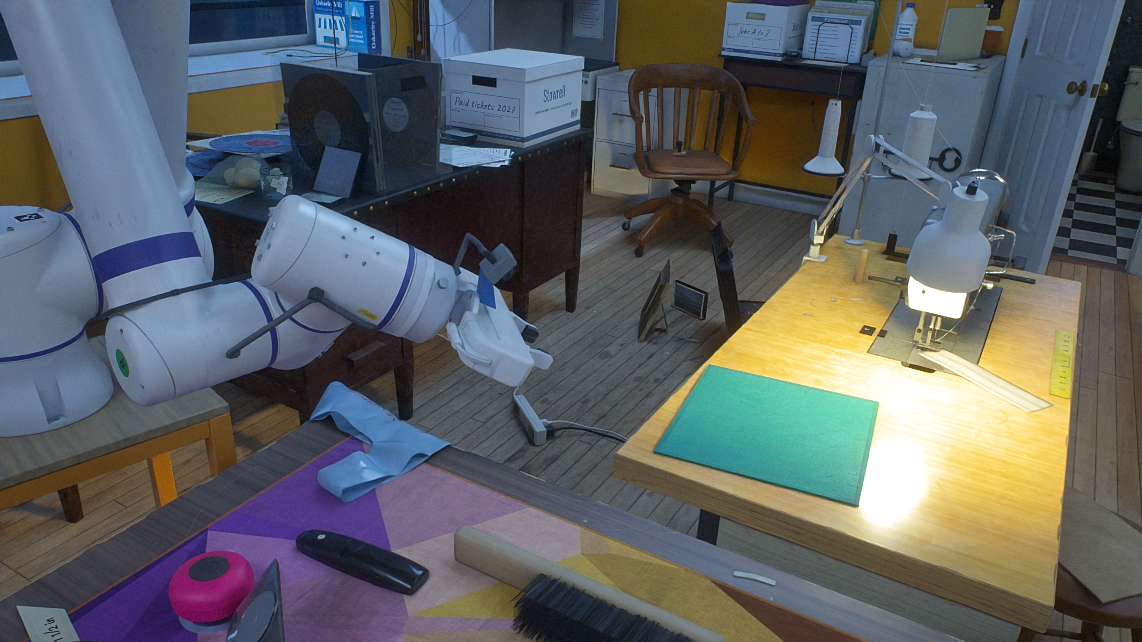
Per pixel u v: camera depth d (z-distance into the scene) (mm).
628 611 897
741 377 1428
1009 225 4210
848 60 4366
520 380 904
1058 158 3778
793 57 4452
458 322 949
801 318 1673
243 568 921
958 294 1453
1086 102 3578
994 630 1020
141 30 1027
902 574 1040
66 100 815
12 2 810
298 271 832
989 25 4214
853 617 965
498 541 983
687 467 1182
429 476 1177
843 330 1629
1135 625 1415
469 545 990
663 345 3285
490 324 940
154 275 834
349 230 859
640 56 5199
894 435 1284
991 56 4078
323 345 971
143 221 833
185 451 2494
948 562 1021
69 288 1175
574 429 2697
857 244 2099
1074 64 3701
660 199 4343
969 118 3655
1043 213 3878
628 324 3449
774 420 1303
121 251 827
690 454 1207
